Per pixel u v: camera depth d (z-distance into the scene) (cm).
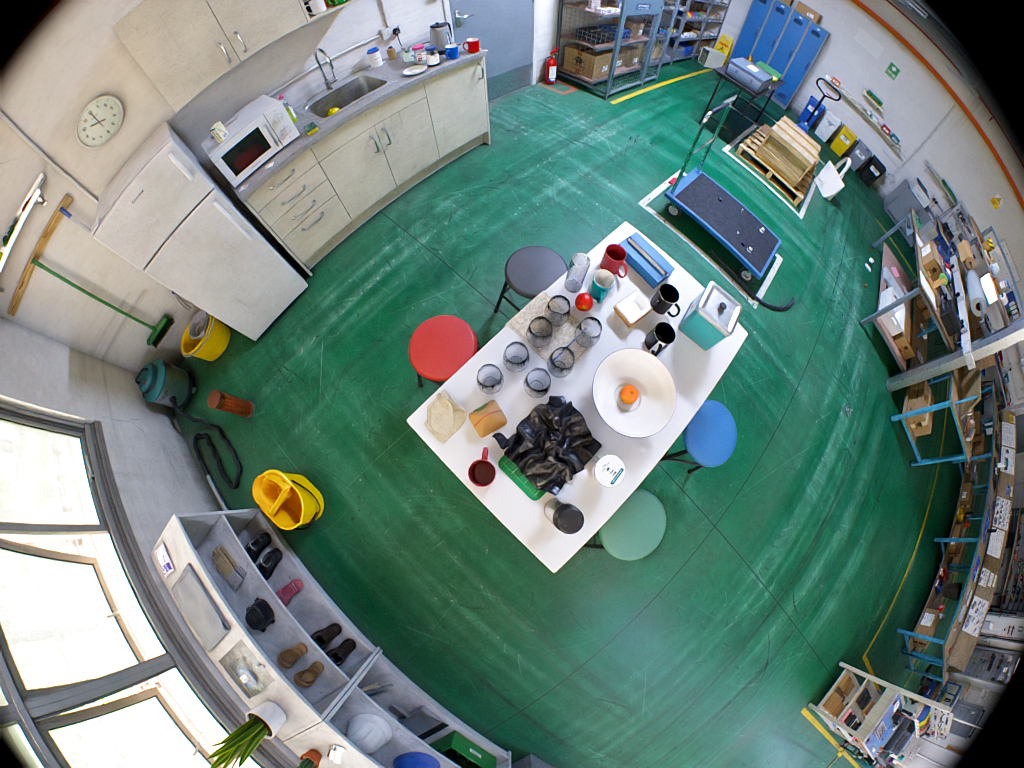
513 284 152.7
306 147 131.1
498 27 170.7
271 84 115.5
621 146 227.7
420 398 190.1
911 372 140.1
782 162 192.4
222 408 166.3
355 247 215.2
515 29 179.6
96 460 101.8
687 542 165.1
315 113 147.5
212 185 102.8
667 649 151.3
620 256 115.7
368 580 170.1
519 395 111.9
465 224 213.6
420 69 139.0
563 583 165.4
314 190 161.2
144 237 88.9
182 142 93.1
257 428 191.9
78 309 100.9
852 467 162.2
